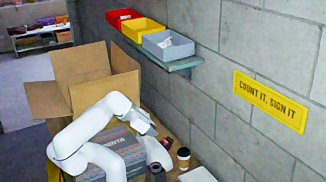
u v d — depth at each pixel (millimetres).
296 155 962
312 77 836
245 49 1047
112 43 1913
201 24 1243
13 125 3459
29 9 5475
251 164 1183
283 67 918
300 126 913
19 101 3939
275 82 962
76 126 990
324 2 751
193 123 1524
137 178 1470
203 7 1201
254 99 1065
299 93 889
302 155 940
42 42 5563
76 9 3172
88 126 1003
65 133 969
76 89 1435
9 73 4722
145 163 1472
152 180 1396
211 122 1368
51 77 4542
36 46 5384
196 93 1421
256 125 1097
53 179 2306
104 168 1180
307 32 814
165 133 1779
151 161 1505
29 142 3172
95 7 2566
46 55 5340
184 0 1311
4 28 5405
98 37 2725
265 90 1006
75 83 1940
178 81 1553
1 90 4228
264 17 934
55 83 1826
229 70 1155
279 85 950
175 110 1673
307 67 842
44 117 1455
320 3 761
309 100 864
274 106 988
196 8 1246
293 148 965
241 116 1162
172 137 1744
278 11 882
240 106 1151
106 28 2437
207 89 1327
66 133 969
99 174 1356
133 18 1678
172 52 1257
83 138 991
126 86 1570
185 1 1306
